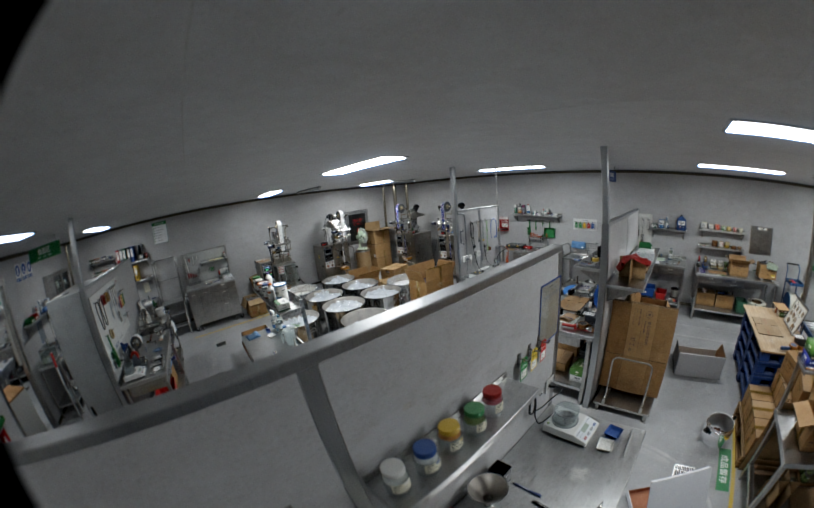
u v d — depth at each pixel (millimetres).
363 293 4765
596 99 886
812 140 613
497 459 1226
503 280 1042
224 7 228
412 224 7800
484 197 7053
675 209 4369
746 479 1152
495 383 1081
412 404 770
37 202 362
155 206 2343
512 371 1185
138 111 381
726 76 458
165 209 3061
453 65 635
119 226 3414
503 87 815
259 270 5529
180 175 1263
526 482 1093
